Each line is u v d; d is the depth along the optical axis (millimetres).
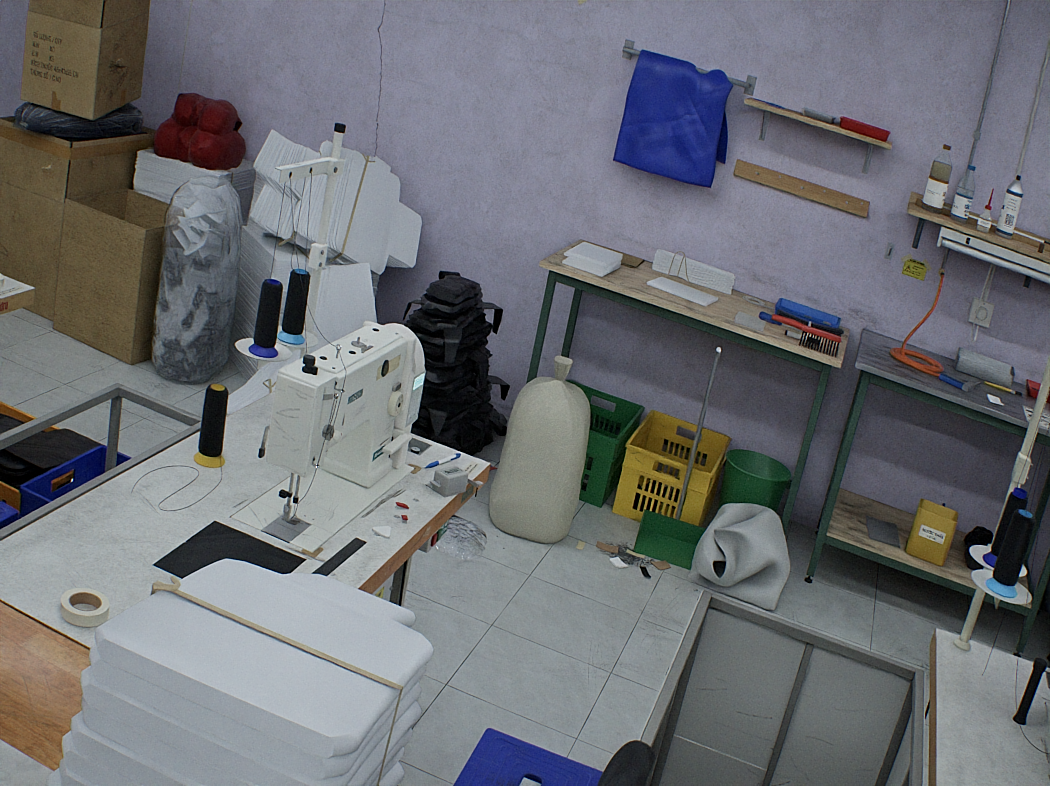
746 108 4918
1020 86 4560
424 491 2618
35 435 3551
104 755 1255
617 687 3668
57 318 5110
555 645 3809
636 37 4992
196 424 2687
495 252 5385
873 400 5014
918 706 2319
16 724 1582
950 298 4827
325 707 1288
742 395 5183
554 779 2365
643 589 4305
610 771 1950
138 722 1256
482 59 5213
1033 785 2079
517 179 5282
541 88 5162
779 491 4724
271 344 2647
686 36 4928
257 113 5595
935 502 5022
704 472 4691
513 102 5213
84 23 4887
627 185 5140
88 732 1262
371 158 5369
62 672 1719
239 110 5620
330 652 1448
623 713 3544
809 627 4336
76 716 1283
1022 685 2438
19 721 1589
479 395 4976
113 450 2809
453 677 3502
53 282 5167
